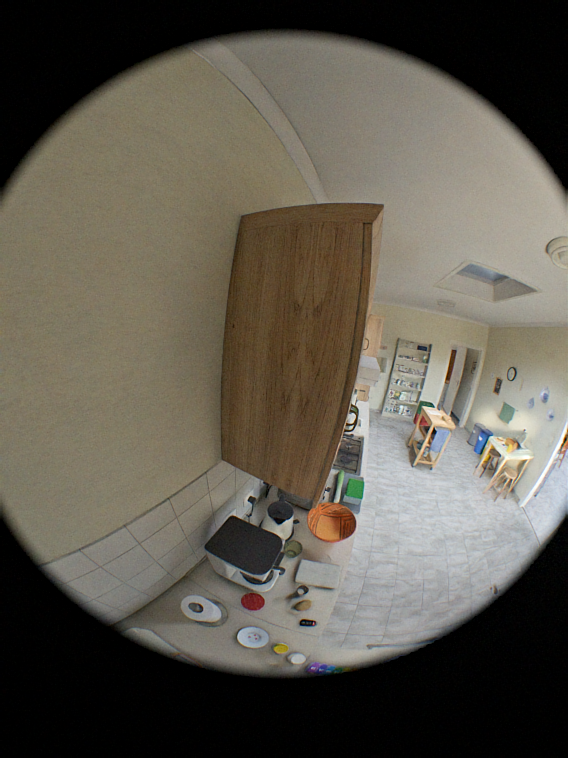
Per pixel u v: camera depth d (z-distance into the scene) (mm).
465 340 3238
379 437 3181
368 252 318
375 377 1063
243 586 359
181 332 362
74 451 156
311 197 830
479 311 2244
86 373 189
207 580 351
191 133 190
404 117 199
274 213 387
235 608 240
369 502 1676
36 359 107
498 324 2430
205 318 417
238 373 475
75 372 171
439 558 651
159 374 326
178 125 153
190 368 401
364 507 1607
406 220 904
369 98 171
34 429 93
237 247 440
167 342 334
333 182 745
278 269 400
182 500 385
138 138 113
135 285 246
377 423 3755
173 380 361
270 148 422
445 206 598
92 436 194
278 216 384
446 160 303
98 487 184
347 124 331
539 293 639
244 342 457
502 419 1852
